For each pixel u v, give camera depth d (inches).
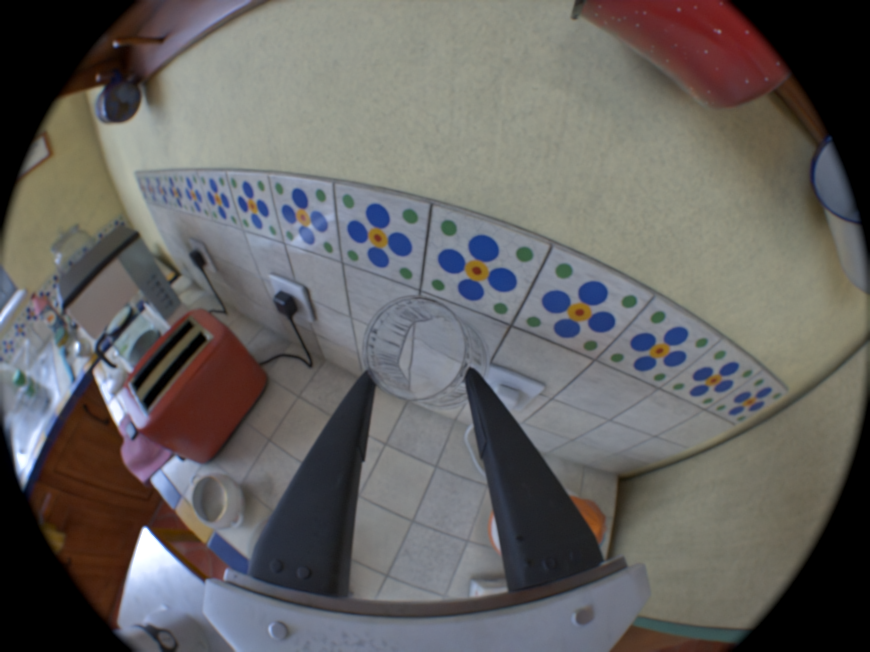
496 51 4.25
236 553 10.73
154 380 10.63
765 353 5.52
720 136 2.95
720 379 7.24
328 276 13.07
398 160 7.73
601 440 14.46
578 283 7.98
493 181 7.18
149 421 9.09
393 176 8.24
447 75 5.17
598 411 12.41
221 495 12.05
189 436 11.80
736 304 5.49
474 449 18.86
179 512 10.98
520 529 2.79
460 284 10.11
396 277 11.22
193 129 8.68
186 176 11.26
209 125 8.31
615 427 12.85
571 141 5.37
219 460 14.73
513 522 2.91
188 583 9.10
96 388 16.39
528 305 9.54
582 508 9.51
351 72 5.66
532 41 3.73
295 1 3.55
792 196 2.19
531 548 2.51
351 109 6.70
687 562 7.04
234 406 15.68
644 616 6.70
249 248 14.30
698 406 8.97
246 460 15.38
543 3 2.78
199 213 13.76
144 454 11.88
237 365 15.25
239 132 8.37
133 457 11.14
